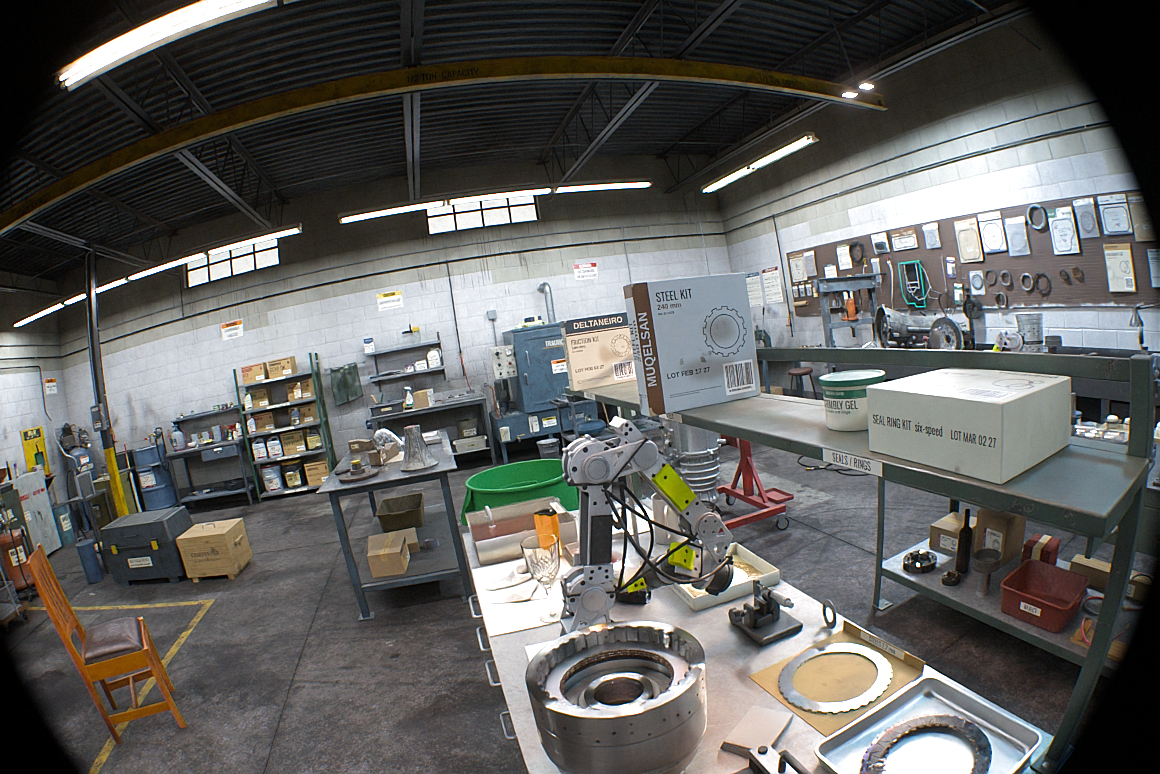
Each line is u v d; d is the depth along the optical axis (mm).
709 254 8558
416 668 2585
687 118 6629
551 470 3446
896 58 4132
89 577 3755
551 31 4033
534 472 3491
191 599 3538
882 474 543
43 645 2353
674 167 8308
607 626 799
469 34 3861
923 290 4720
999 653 1617
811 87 3885
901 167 4685
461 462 7793
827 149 5744
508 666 1024
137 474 6202
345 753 1864
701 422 976
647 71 3539
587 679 760
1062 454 396
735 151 6192
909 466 502
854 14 3515
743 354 1104
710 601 1137
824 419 793
